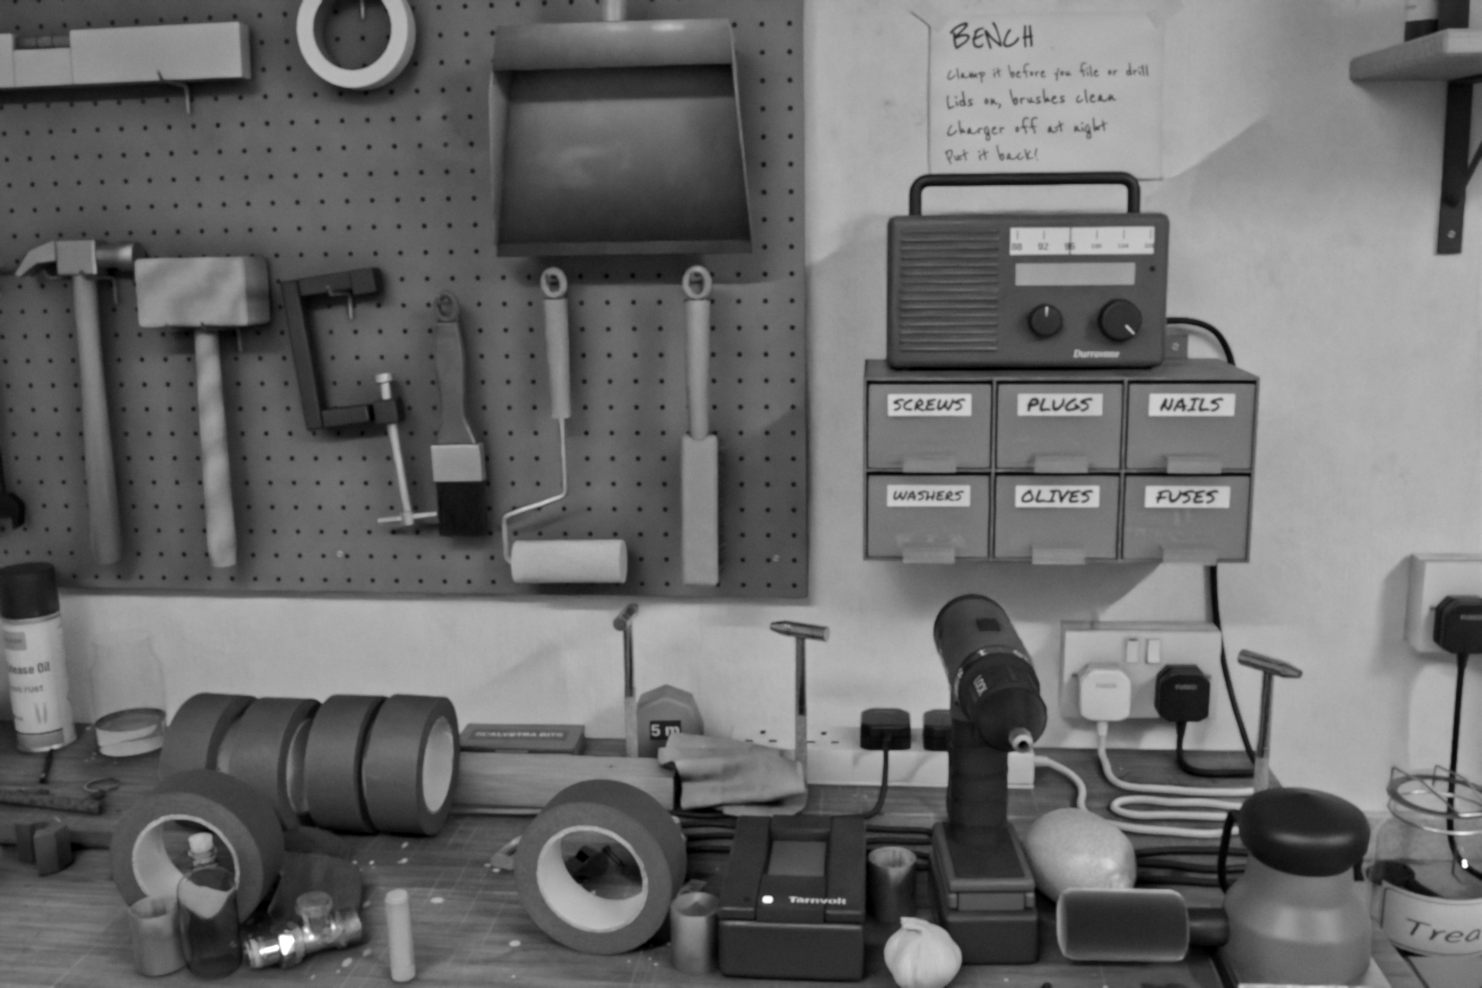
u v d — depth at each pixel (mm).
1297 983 893
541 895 990
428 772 1221
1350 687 1341
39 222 1354
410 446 1361
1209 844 1142
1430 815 1114
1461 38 1012
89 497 1361
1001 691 866
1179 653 1311
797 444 1322
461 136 1296
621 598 1396
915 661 1379
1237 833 1154
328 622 1433
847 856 1009
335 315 1342
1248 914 916
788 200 1278
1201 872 1091
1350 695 1342
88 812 1232
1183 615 1344
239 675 1456
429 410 1352
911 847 1149
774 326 1302
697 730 1327
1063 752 1344
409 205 1314
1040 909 1043
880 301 1311
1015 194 1281
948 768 1215
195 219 1337
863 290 1311
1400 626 1324
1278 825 896
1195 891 1063
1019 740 829
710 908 973
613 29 1178
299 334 1318
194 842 947
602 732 1427
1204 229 1270
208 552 1405
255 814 1012
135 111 1322
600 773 1233
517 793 1240
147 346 1368
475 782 1243
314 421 1330
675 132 1234
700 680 1405
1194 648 1309
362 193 1316
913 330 1202
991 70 1257
